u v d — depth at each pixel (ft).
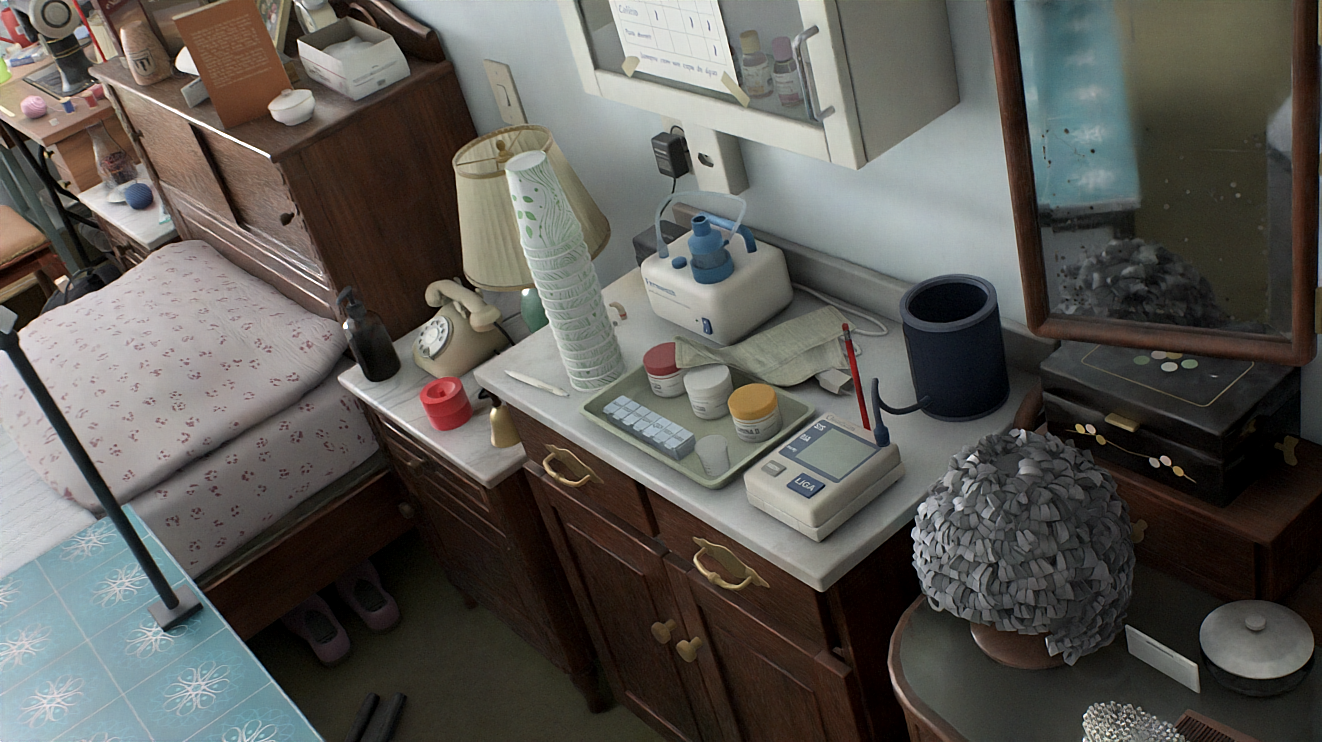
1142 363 4.608
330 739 8.661
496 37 7.635
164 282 9.524
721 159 6.324
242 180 8.818
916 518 4.584
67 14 12.088
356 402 8.560
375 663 9.121
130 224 11.050
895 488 5.163
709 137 6.295
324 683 9.088
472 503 7.646
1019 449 4.388
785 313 6.305
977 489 4.272
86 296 9.820
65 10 12.062
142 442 8.165
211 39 7.923
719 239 5.971
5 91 13.089
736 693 6.266
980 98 5.002
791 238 6.443
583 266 5.887
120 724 5.724
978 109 5.040
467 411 7.547
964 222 5.436
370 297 8.364
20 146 13.922
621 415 5.833
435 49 8.146
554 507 6.871
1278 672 4.126
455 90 8.274
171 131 9.331
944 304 5.448
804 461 5.144
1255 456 4.432
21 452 8.805
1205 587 4.684
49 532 7.907
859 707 5.385
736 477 5.447
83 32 14.021
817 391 5.768
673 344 5.994
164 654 6.019
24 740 5.793
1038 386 5.255
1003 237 5.308
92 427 8.282
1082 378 4.624
